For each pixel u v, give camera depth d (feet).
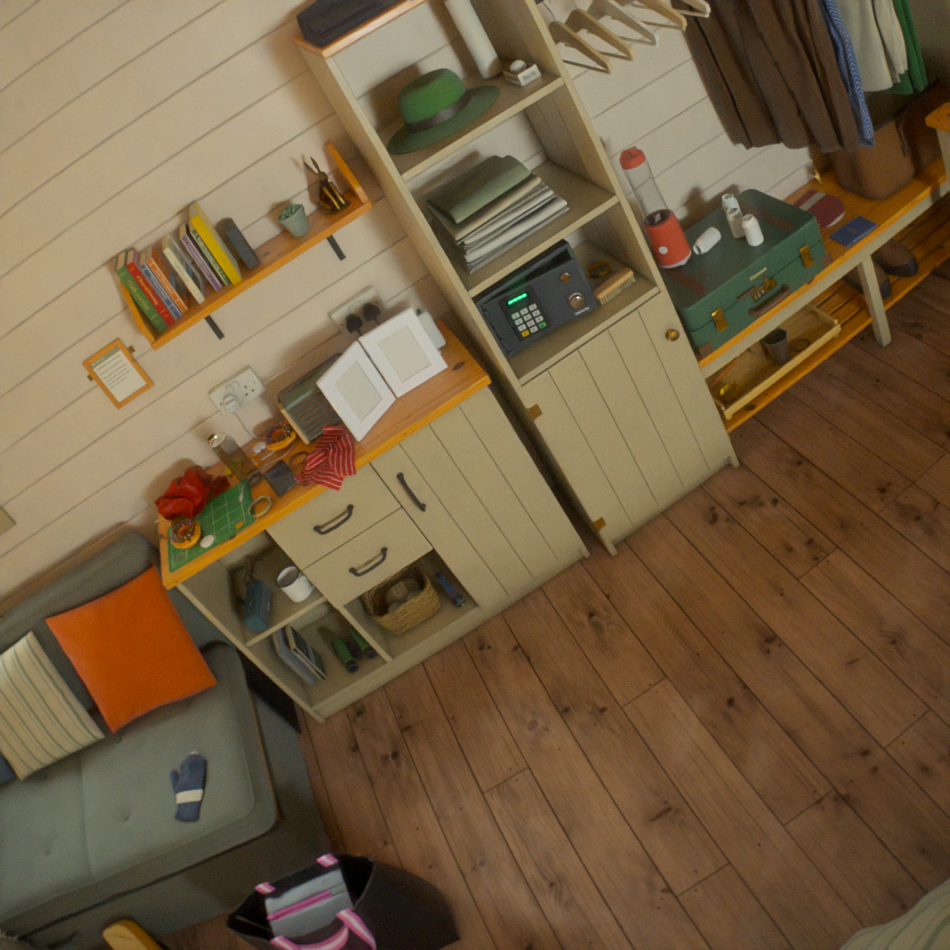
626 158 8.270
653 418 8.431
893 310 9.736
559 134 7.997
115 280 7.778
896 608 6.741
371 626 8.779
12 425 7.832
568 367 7.910
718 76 8.851
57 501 8.227
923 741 5.589
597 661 7.872
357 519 7.869
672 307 8.084
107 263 7.707
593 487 8.461
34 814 6.972
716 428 8.757
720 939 5.016
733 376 9.505
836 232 8.929
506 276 7.982
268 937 5.804
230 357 8.391
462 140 6.922
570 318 8.046
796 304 8.666
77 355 7.864
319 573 7.926
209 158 7.734
